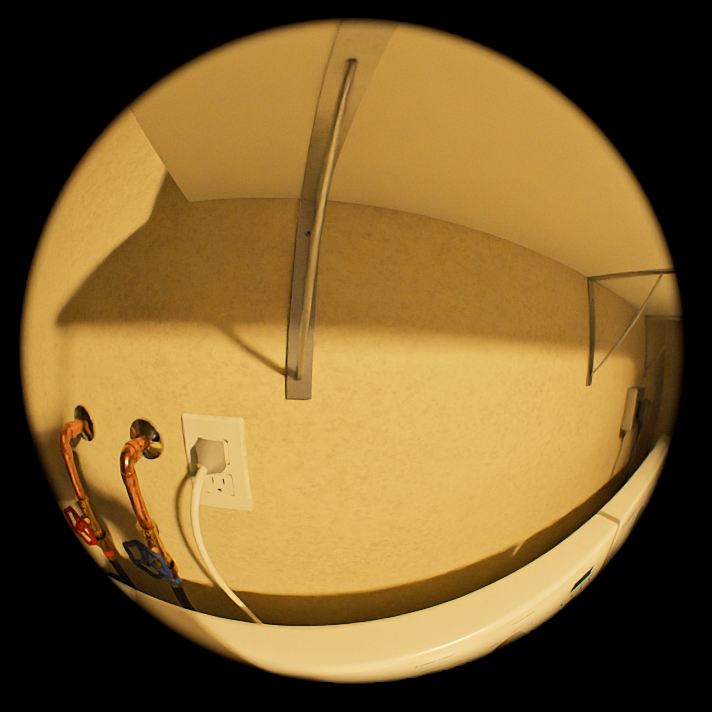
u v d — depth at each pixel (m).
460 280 0.310
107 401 0.230
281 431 0.278
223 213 0.252
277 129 0.144
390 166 0.198
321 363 0.283
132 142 0.203
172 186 0.234
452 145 0.152
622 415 0.453
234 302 0.262
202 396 0.259
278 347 0.273
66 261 0.197
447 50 0.058
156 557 0.157
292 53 0.068
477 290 0.316
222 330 0.261
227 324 0.262
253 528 0.274
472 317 0.316
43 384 0.192
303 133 0.152
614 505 0.234
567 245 0.274
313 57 0.073
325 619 0.302
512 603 0.145
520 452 0.348
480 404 0.324
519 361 0.336
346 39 0.058
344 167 0.204
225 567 0.267
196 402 0.258
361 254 0.285
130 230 0.226
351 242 0.283
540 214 0.221
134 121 0.194
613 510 0.223
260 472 0.274
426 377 0.306
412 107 0.117
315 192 0.248
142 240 0.232
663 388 0.625
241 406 0.268
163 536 0.247
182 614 0.113
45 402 0.193
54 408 0.200
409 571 0.324
